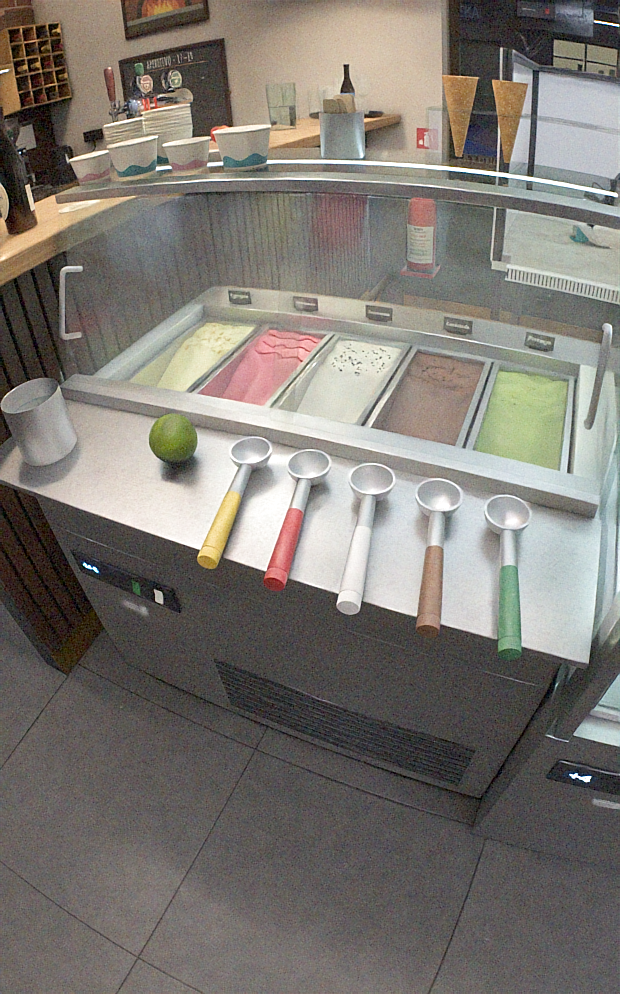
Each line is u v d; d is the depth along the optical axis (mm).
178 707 1401
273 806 1195
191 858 1101
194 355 1184
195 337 1234
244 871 1078
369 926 969
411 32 2022
